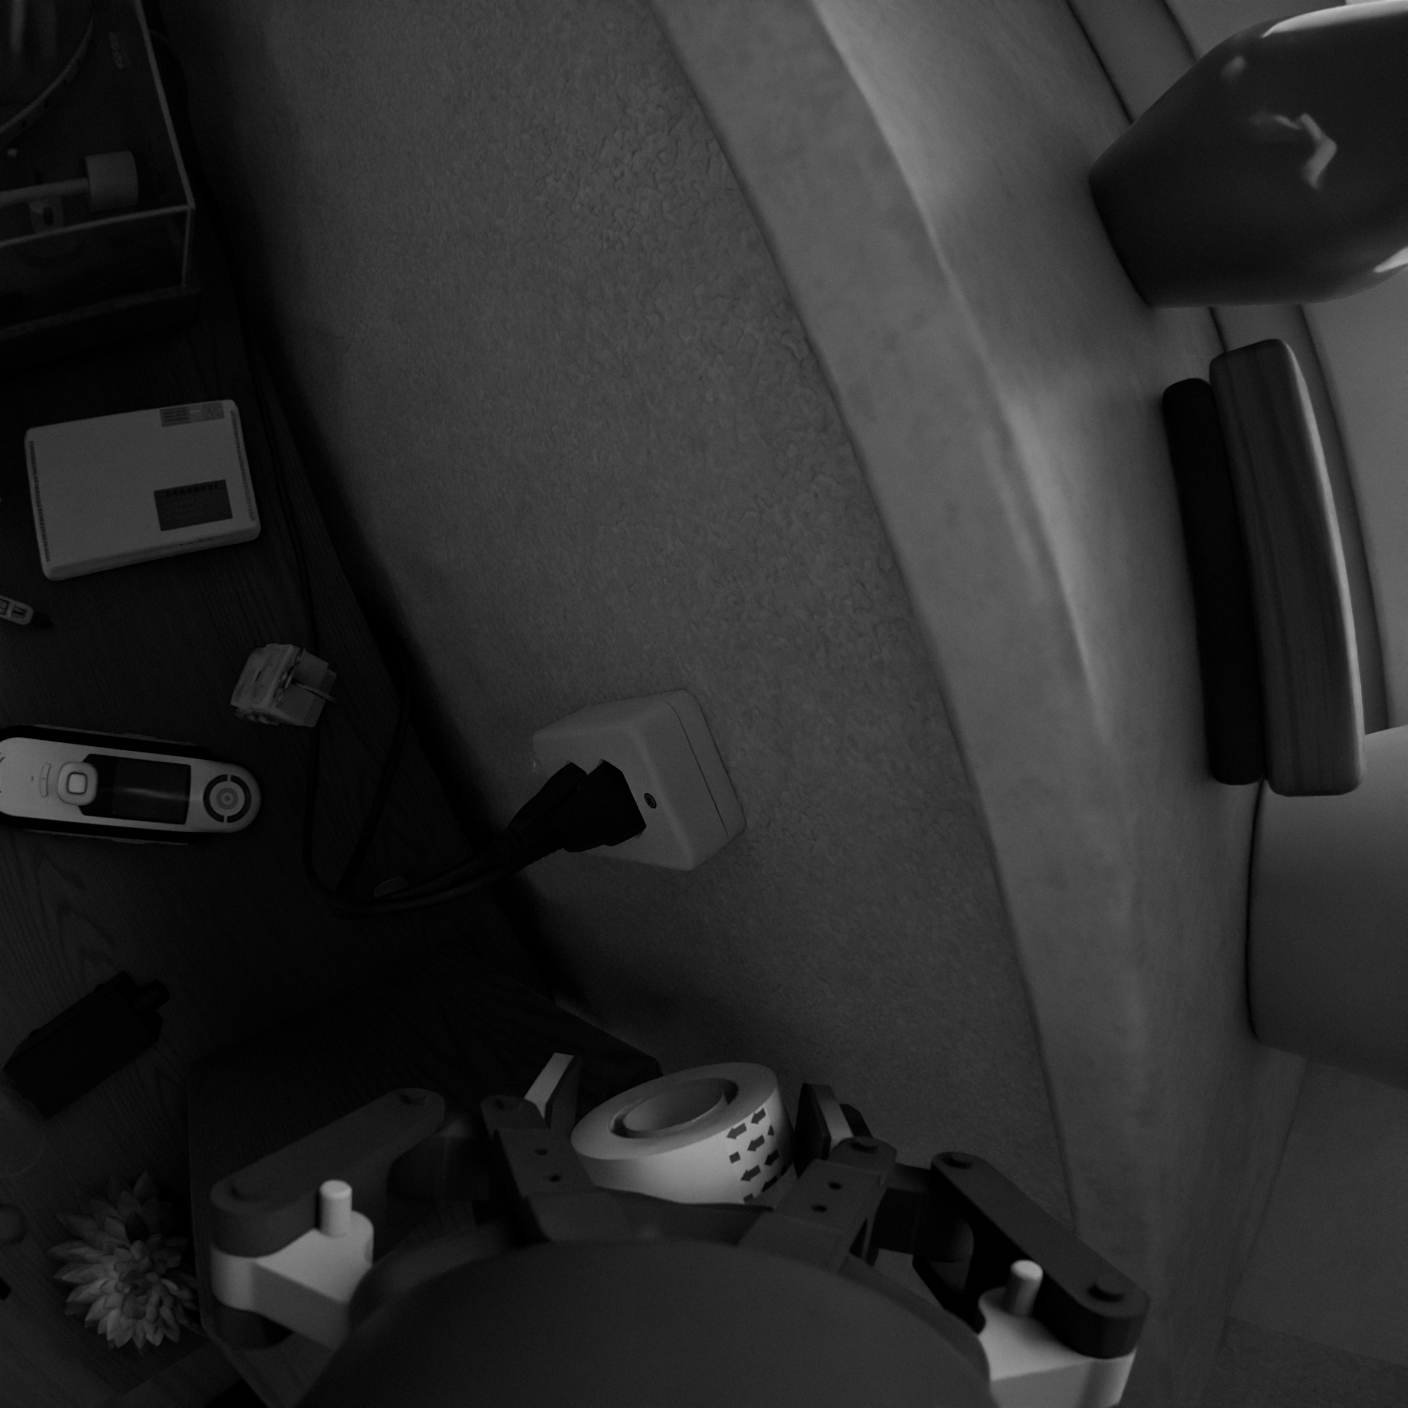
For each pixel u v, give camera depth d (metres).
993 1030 0.236
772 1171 0.150
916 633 0.196
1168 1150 0.131
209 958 0.377
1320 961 0.152
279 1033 0.375
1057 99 0.160
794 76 0.092
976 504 0.107
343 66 0.272
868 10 0.097
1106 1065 0.130
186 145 0.381
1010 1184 0.113
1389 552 0.216
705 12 0.095
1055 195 0.136
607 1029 0.555
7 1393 0.598
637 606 0.285
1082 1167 0.146
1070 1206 0.156
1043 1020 0.139
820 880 0.274
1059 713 0.111
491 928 0.491
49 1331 0.668
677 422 0.227
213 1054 0.361
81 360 0.348
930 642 0.125
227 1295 0.074
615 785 0.284
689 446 0.228
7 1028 0.299
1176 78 0.207
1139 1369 0.158
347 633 0.449
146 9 0.350
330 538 0.446
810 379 0.185
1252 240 0.129
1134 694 0.121
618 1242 0.055
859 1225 0.097
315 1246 0.083
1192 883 0.139
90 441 0.332
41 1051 0.282
